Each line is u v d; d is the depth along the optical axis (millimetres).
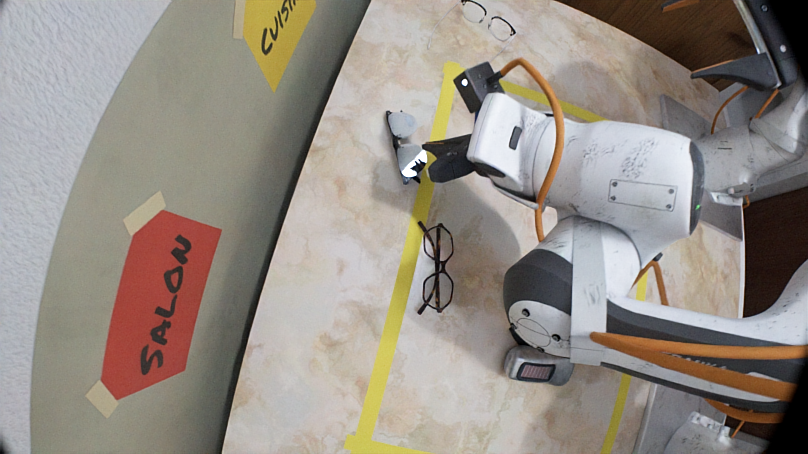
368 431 385
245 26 294
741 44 529
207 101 276
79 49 126
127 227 210
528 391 400
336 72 686
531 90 509
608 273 188
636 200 168
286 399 391
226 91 303
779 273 553
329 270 433
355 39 522
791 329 79
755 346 87
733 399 103
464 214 455
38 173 122
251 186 427
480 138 227
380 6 544
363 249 440
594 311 166
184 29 210
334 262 435
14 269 112
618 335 150
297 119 535
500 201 462
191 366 346
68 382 155
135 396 237
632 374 162
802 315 77
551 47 537
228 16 260
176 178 261
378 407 393
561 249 213
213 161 317
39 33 95
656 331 137
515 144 231
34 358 125
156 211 243
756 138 328
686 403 376
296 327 414
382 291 428
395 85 501
